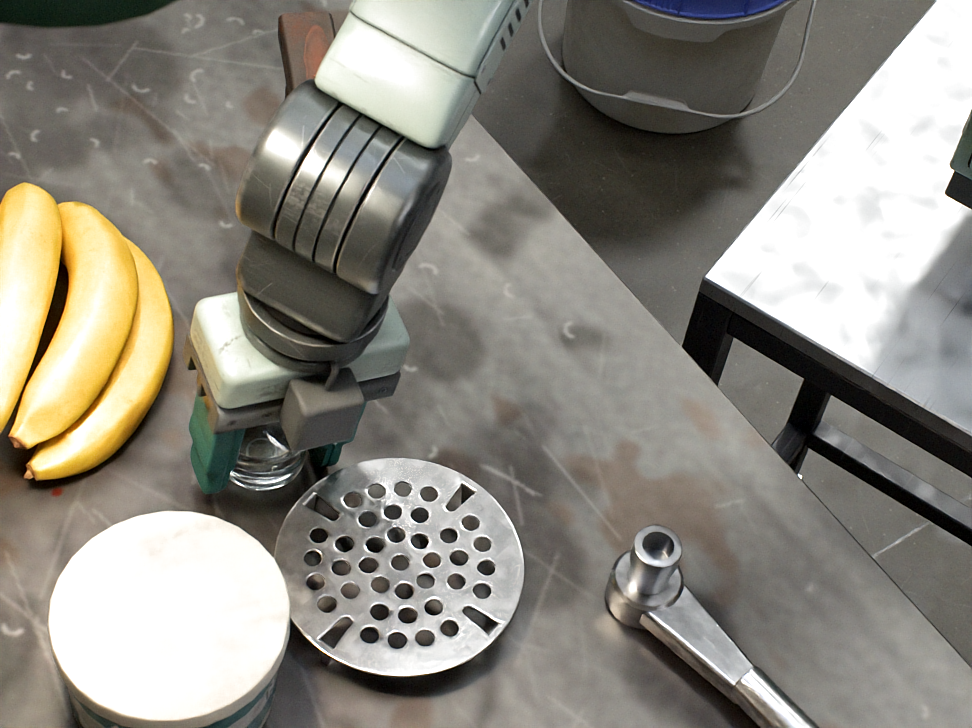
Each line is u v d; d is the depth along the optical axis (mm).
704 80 2393
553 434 1092
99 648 905
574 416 1101
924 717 1014
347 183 830
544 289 1152
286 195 839
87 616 914
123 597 922
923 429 1259
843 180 1348
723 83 2411
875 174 1354
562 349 1127
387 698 989
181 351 1099
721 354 1341
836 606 1047
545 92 2494
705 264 2355
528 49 2535
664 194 2414
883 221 1330
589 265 1166
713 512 1073
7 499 1033
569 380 1115
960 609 2111
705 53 2351
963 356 1269
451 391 1102
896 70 1415
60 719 965
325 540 1038
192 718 891
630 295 1156
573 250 1171
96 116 1194
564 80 2509
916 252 1317
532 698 997
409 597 1023
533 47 2538
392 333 953
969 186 1261
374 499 1032
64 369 1008
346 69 837
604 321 1142
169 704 893
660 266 2346
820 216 1327
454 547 1020
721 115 2393
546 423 1096
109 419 1033
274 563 940
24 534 1022
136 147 1183
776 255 1303
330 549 1012
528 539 1051
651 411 1108
